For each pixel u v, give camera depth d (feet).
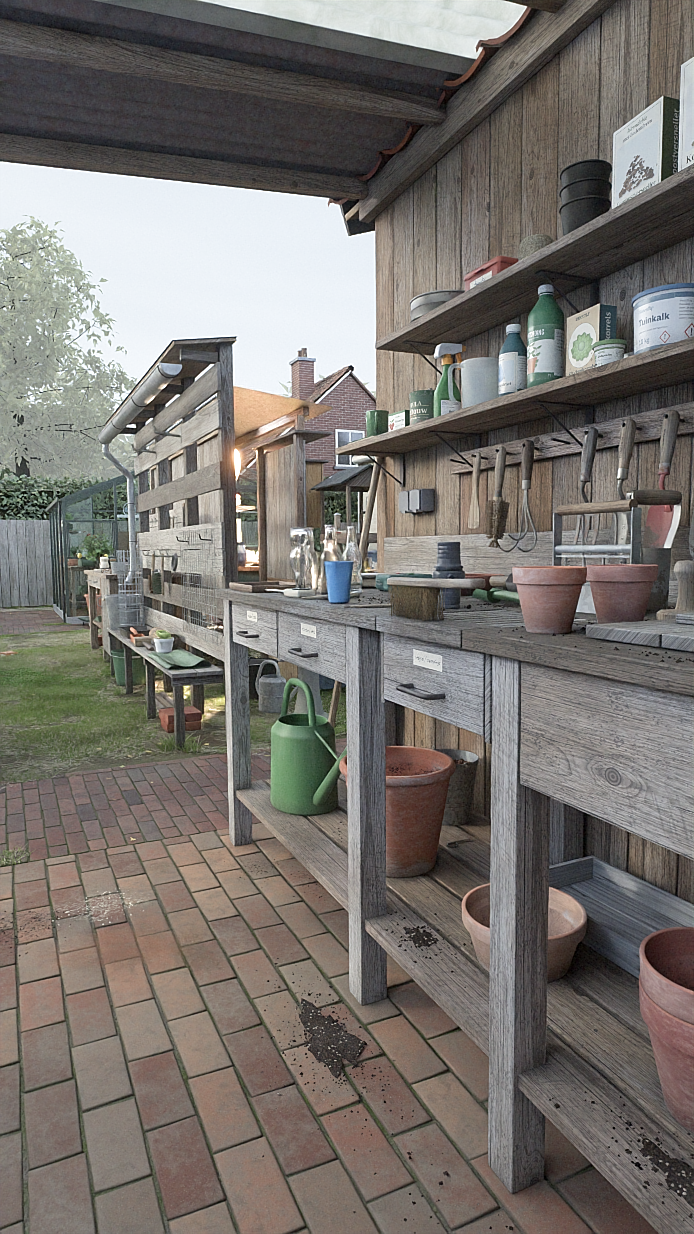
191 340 11.859
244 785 8.382
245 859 8.056
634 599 3.831
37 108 7.018
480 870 6.191
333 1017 5.317
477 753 7.664
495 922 3.852
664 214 4.678
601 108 5.714
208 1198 3.843
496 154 6.907
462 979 4.624
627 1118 3.486
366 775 5.302
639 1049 3.964
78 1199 3.844
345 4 5.919
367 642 5.218
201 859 8.060
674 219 4.751
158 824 9.117
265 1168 4.023
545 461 6.504
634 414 5.463
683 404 5.067
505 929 3.776
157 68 6.215
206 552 13.310
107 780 10.895
